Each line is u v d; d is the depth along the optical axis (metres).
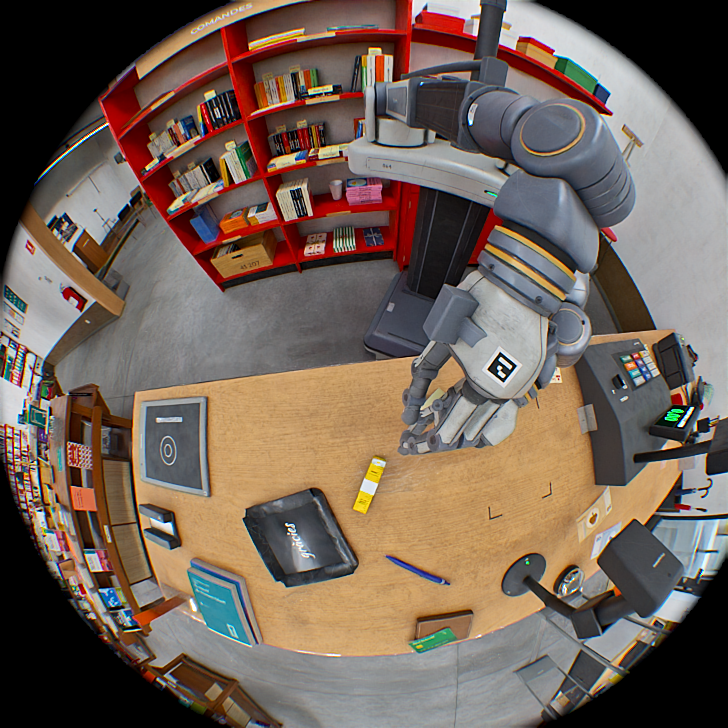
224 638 0.545
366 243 1.496
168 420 0.347
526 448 0.357
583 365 0.377
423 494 0.335
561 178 0.058
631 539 0.083
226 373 1.332
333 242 1.477
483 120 0.085
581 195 0.062
